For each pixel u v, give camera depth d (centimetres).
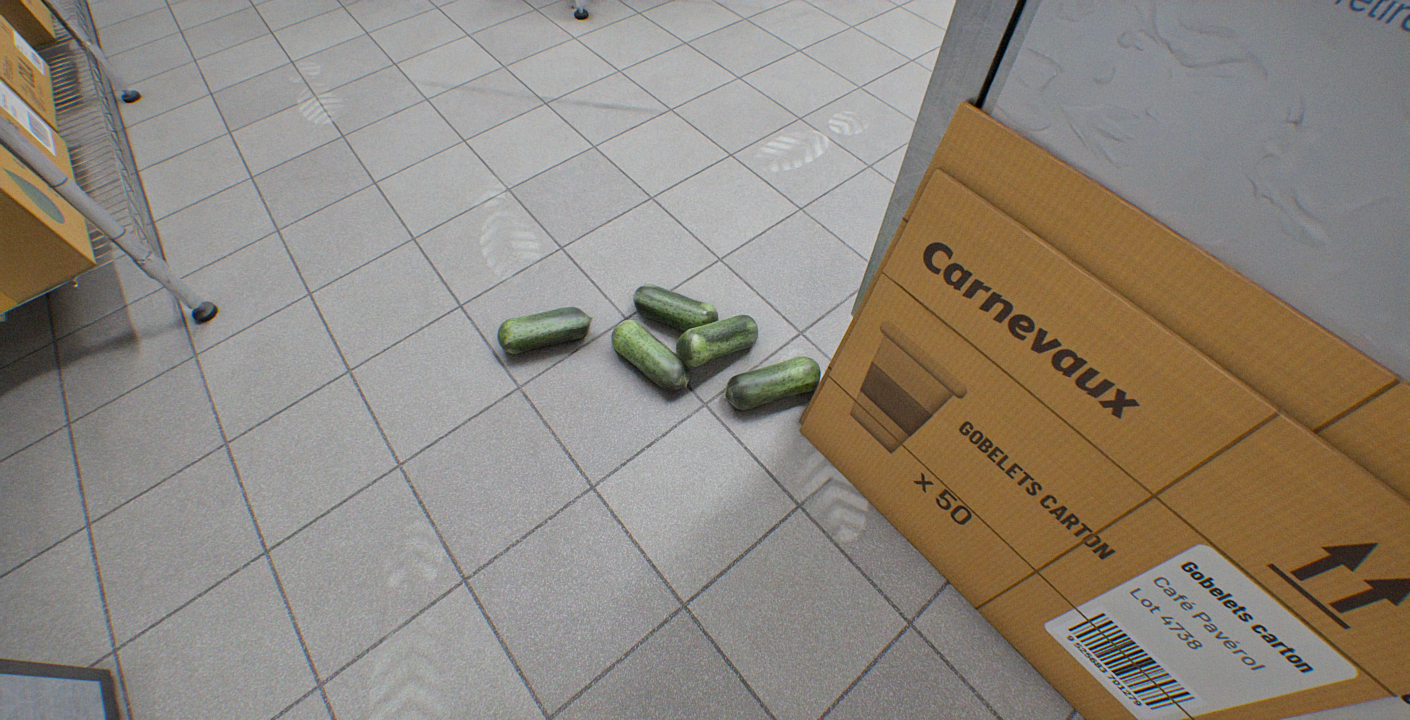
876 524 77.6
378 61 138.2
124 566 71.6
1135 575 52.9
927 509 71.2
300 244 104.0
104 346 90.8
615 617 70.6
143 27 149.3
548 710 64.7
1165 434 46.1
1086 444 51.9
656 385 89.0
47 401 84.8
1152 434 46.9
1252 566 44.4
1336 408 37.2
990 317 54.6
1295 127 32.6
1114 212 43.5
